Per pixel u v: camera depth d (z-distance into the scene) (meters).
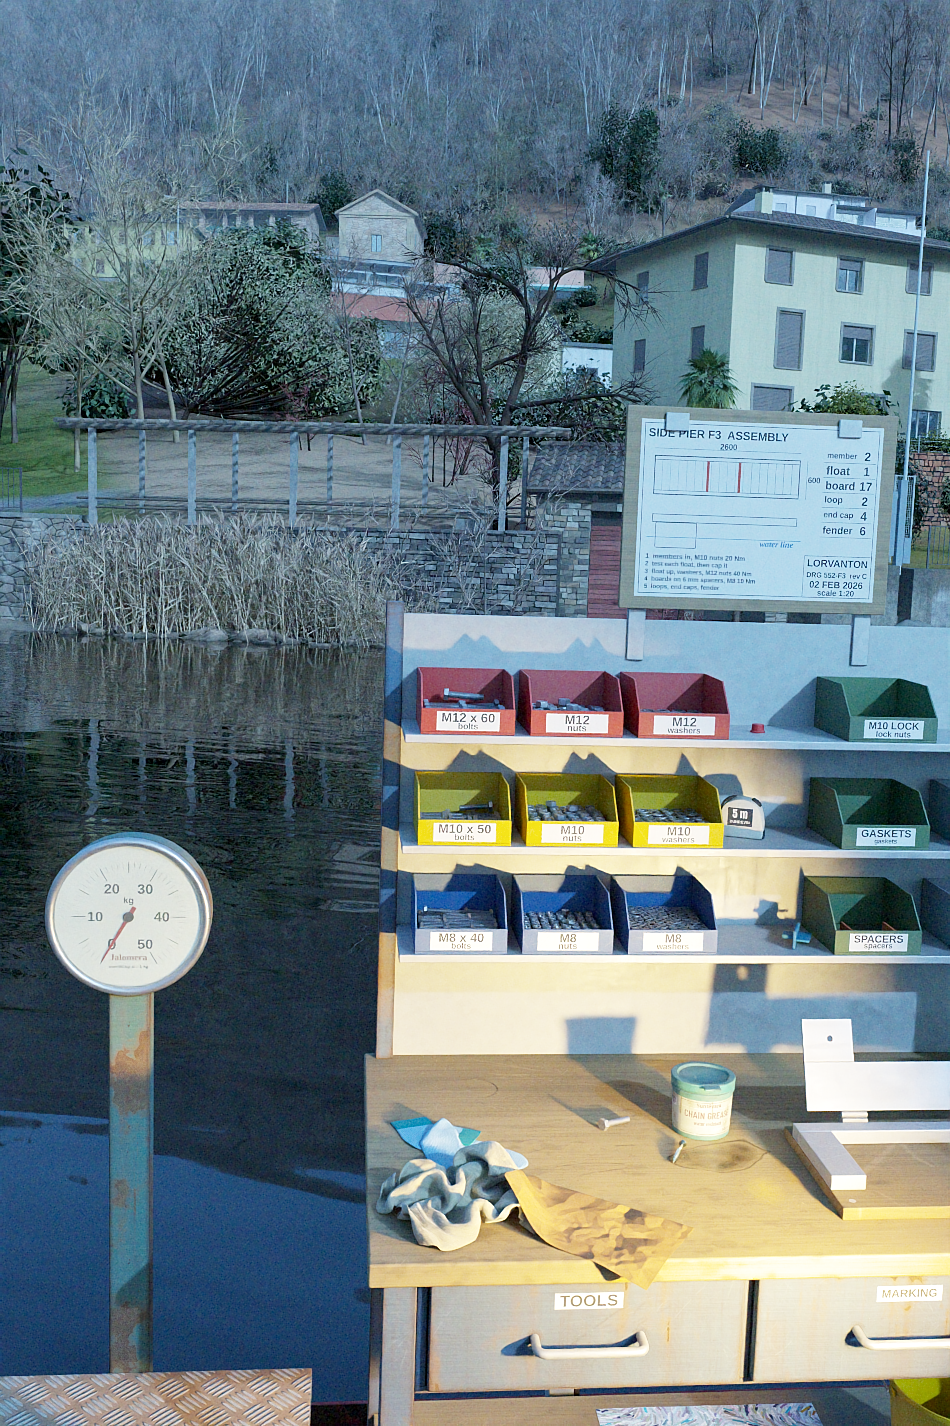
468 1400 2.450
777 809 2.397
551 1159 2.009
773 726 2.367
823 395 49.765
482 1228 1.803
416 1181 1.835
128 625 27.769
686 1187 1.936
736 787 2.385
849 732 2.210
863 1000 2.459
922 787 2.418
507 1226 1.811
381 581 27.924
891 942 2.264
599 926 2.281
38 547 28.581
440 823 2.164
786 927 2.409
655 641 2.338
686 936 2.228
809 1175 1.985
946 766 2.417
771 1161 2.026
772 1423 2.411
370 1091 2.230
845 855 2.232
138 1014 2.301
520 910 2.236
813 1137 2.021
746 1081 2.323
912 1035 2.477
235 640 26.886
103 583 26.658
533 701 2.324
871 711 2.383
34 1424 2.226
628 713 2.256
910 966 2.459
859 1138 2.052
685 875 2.397
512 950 2.224
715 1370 1.788
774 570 2.323
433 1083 2.271
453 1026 2.392
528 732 2.182
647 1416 2.420
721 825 2.210
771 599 2.329
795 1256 1.760
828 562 2.330
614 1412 2.428
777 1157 2.040
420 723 2.155
